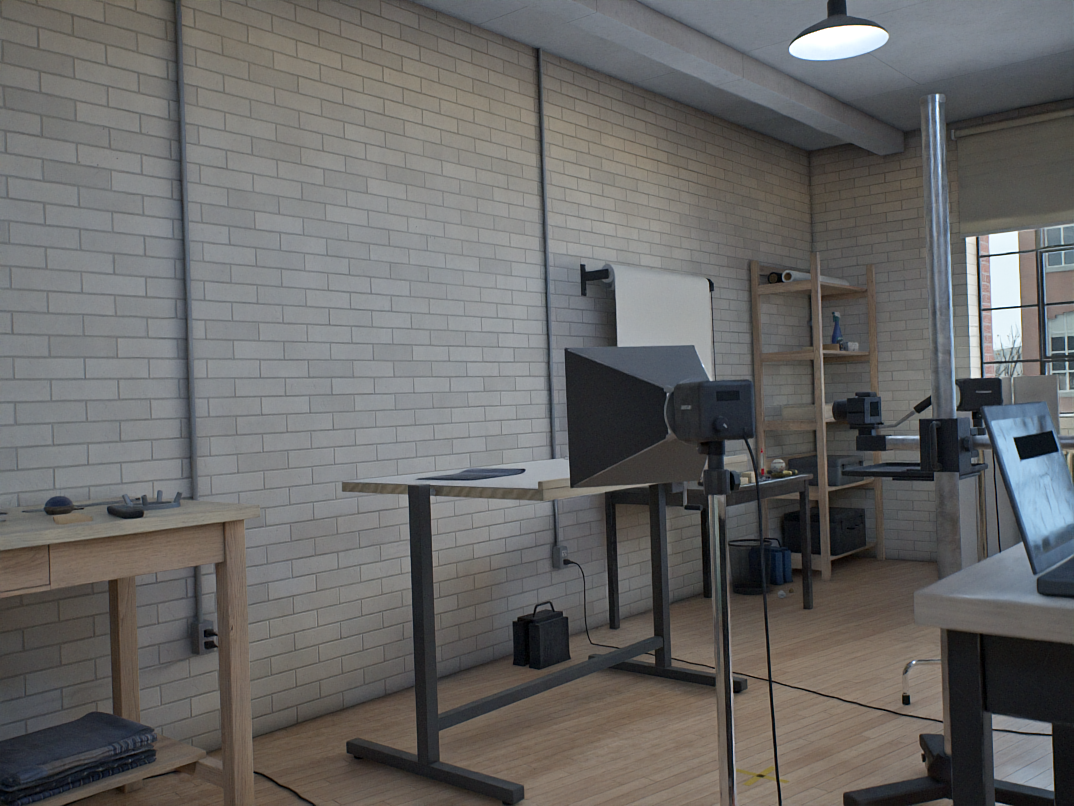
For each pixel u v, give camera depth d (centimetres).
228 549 270.0
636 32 435.9
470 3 430.5
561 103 501.8
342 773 319.1
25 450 300.3
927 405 276.7
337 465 388.9
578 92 512.7
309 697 375.8
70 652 308.8
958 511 264.8
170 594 334.4
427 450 425.3
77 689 310.1
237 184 358.6
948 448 261.7
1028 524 132.4
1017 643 132.4
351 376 395.4
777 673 415.1
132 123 329.1
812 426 618.2
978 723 134.5
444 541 431.4
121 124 326.2
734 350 627.2
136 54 330.8
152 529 250.5
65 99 312.5
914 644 454.0
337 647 386.3
